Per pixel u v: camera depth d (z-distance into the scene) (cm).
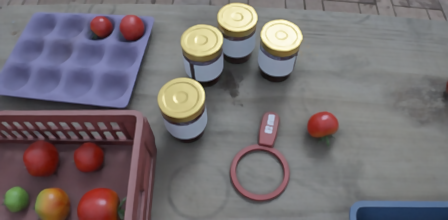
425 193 54.9
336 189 56.0
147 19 73.2
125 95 62.9
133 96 66.5
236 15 63.1
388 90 66.1
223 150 60.2
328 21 76.2
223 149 60.3
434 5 195.8
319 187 56.2
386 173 57.1
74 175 57.0
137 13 78.7
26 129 55.6
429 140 60.1
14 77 68.5
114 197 49.8
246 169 58.3
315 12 77.8
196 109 52.5
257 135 61.6
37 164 52.5
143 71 69.7
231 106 64.9
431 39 73.3
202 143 61.0
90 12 79.5
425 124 61.8
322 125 56.7
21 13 80.4
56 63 70.8
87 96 63.0
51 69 67.8
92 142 59.1
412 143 59.9
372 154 59.1
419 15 191.1
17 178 56.7
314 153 59.5
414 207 48.1
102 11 79.5
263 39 59.7
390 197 54.8
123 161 58.3
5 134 62.5
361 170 57.6
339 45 72.4
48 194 49.6
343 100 65.1
